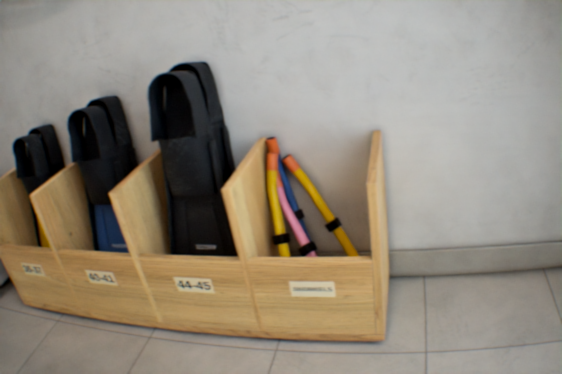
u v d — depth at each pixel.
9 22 1.046
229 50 0.975
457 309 0.985
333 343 0.961
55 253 1.019
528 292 0.977
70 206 1.083
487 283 1.044
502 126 0.923
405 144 0.991
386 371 0.859
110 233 1.094
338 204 1.092
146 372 0.934
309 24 0.916
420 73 0.914
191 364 0.950
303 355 0.941
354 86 0.957
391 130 0.983
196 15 0.952
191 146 0.893
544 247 1.014
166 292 0.982
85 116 1.021
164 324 1.037
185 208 0.997
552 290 0.959
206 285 0.943
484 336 0.887
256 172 0.967
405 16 0.867
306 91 0.984
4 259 1.097
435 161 0.993
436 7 0.845
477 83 0.895
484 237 1.051
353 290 0.870
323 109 0.994
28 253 1.051
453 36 0.863
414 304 1.032
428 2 0.844
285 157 1.049
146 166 1.010
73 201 1.097
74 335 1.066
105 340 1.043
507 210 1.007
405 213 1.066
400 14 0.868
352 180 1.056
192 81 0.888
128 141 1.089
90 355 0.992
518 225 1.017
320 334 0.943
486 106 0.912
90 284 1.037
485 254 1.058
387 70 0.927
